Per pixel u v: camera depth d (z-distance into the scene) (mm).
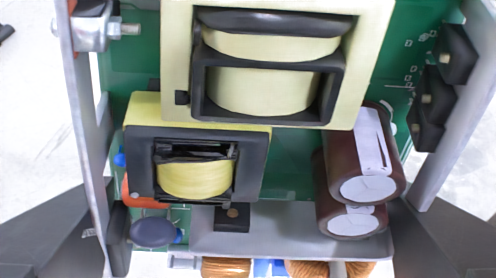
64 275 134
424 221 149
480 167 388
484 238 137
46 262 122
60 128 418
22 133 416
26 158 403
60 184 390
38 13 492
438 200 165
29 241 133
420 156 394
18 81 446
